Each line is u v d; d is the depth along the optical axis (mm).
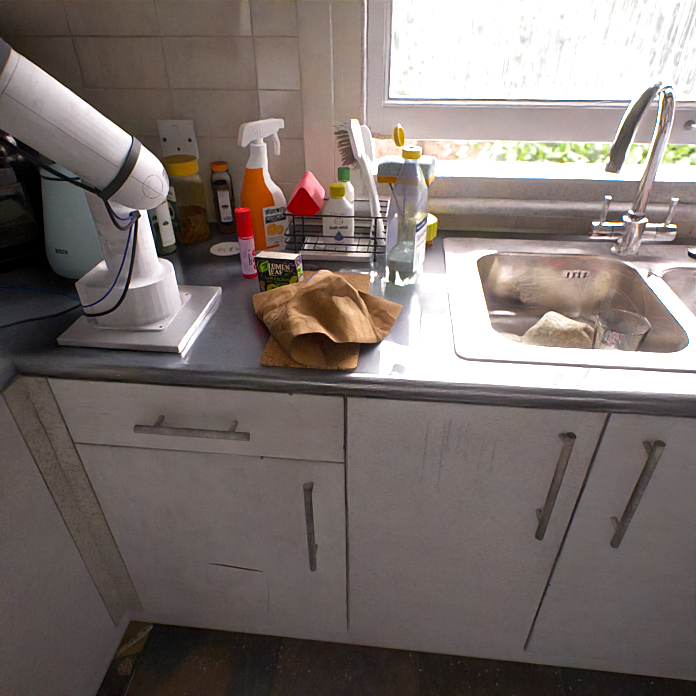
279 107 1152
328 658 1309
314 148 1182
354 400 817
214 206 1223
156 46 1111
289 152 1205
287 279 964
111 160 645
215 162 1184
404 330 880
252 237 1006
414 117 1175
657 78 862
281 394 826
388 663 1298
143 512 1037
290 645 1336
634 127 848
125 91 1168
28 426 891
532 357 804
